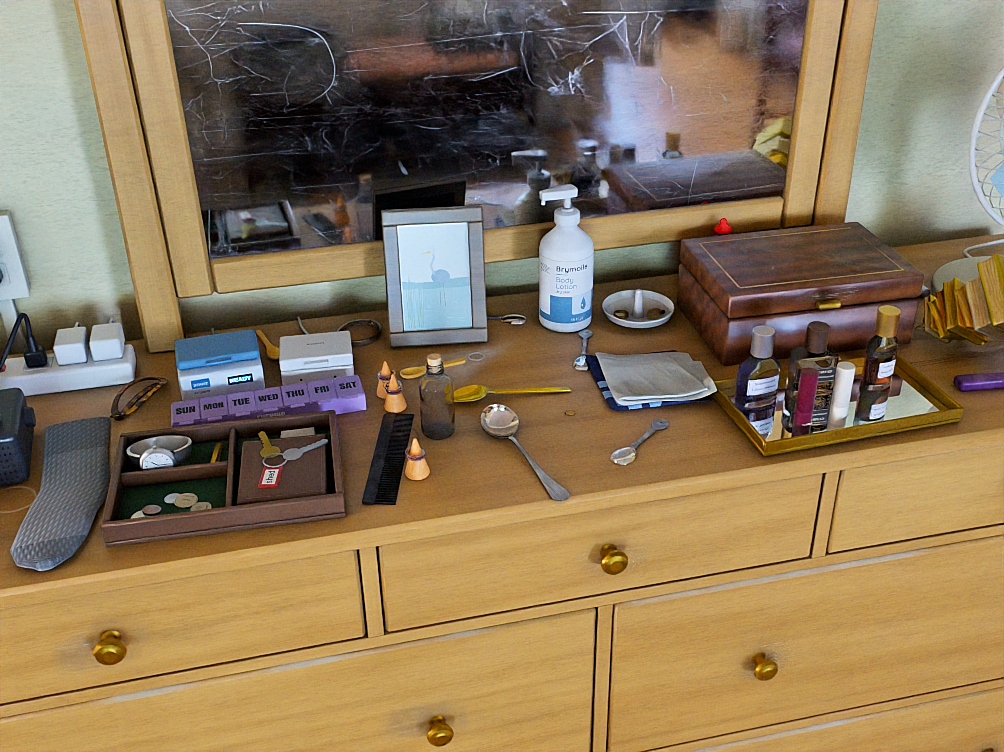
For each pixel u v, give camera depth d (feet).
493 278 5.217
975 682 4.902
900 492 4.183
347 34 4.255
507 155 4.663
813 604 4.389
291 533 3.622
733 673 4.487
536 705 4.304
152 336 4.639
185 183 4.372
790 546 4.191
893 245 5.675
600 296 5.095
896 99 5.247
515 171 4.708
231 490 3.706
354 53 4.297
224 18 4.121
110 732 3.849
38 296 4.737
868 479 4.108
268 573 3.663
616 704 4.413
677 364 4.484
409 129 4.504
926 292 5.014
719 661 4.429
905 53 5.135
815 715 4.775
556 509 3.763
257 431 4.072
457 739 4.294
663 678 4.401
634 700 4.426
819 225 4.947
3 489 3.863
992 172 5.591
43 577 3.456
